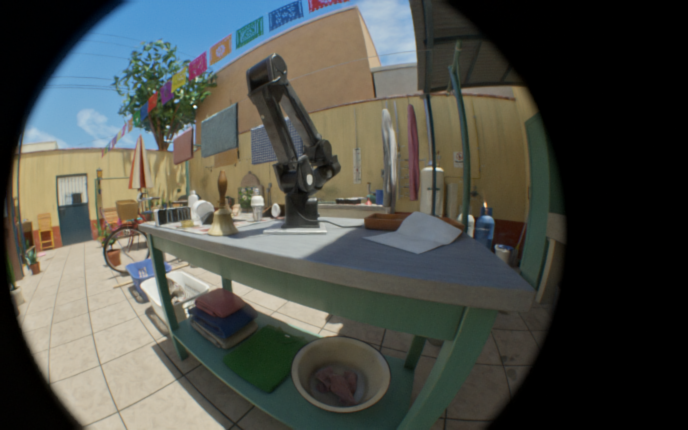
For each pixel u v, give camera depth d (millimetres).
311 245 349
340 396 496
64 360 602
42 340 636
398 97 2680
